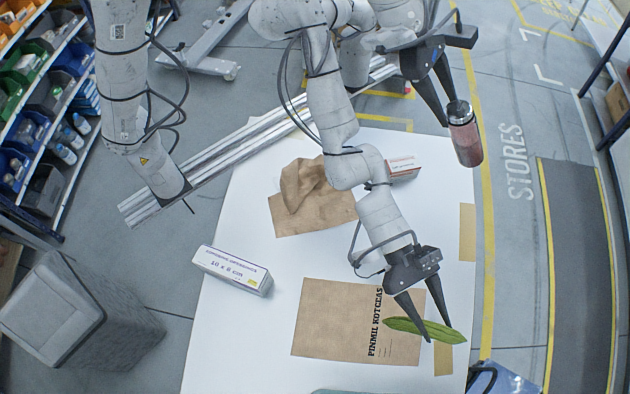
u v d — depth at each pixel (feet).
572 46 8.892
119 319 3.857
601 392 4.229
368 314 2.749
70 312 3.209
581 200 6.277
